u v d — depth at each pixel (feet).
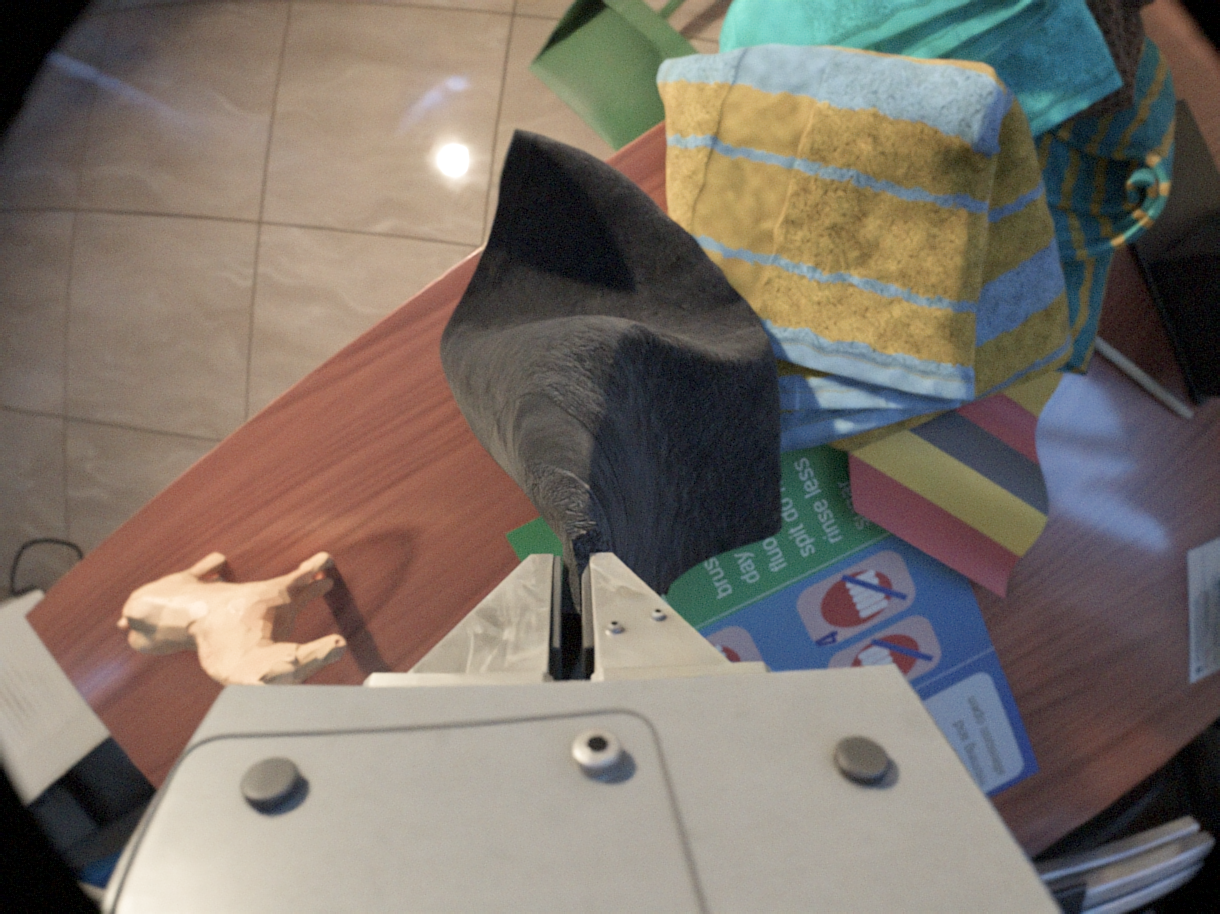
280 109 3.268
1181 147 1.042
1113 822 2.107
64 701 2.458
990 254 0.936
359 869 0.170
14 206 3.284
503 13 3.222
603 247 0.986
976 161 0.803
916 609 1.195
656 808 0.197
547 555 0.448
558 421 0.582
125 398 3.501
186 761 0.199
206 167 3.305
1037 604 1.204
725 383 0.883
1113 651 1.227
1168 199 1.058
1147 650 1.230
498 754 0.216
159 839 0.168
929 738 0.226
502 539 1.159
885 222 0.898
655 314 0.993
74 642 1.179
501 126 3.318
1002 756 1.241
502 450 0.720
